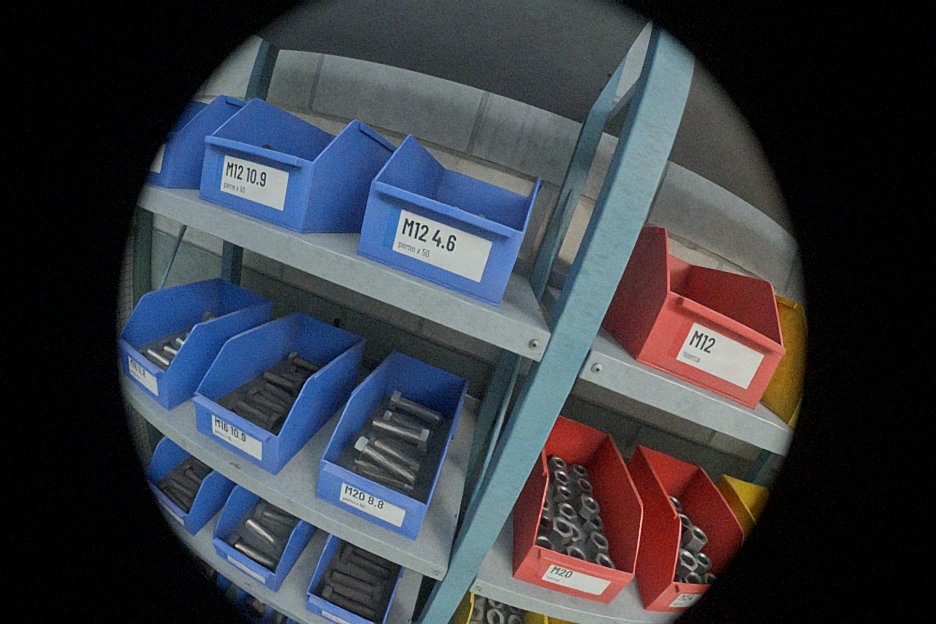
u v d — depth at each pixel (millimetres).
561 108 500
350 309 765
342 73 614
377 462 400
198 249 792
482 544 345
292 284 773
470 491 854
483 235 270
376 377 499
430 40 414
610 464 511
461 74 502
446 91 597
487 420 684
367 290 280
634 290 327
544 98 487
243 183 292
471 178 478
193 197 302
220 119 345
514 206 479
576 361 269
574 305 257
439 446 525
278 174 284
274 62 572
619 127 482
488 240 271
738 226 570
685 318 261
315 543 620
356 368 590
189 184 340
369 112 630
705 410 259
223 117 348
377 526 387
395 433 465
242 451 396
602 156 585
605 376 266
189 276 821
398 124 629
